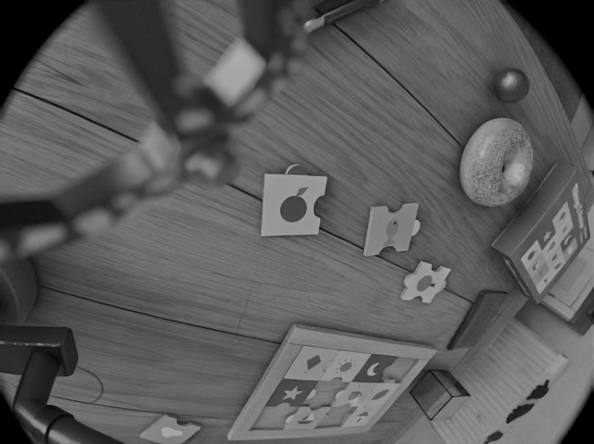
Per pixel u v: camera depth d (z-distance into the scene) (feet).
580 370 3.575
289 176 0.950
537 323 4.393
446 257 1.439
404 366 1.785
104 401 1.172
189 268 1.013
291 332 1.290
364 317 1.449
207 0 0.666
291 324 1.306
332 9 0.741
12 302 0.705
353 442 2.153
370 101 0.937
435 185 1.195
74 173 0.756
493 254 1.573
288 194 0.979
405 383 1.856
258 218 1.009
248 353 1.304
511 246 1.420
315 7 0.754
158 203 0.876
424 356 1.765
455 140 1.135
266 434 1.616
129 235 0.891
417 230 1.253
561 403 3.628
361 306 1.402
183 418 1.384
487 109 1.100
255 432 1.570
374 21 0.816
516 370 4.107
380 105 0.954
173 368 1.205
